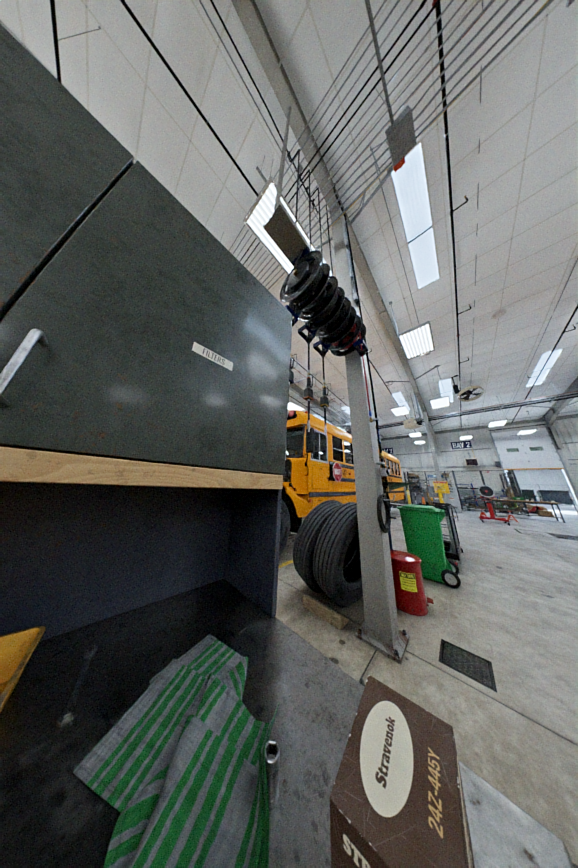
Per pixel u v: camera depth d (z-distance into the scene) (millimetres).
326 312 1764
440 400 7723
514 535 4927
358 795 153
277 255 3329
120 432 320
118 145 411
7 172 272
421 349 4964
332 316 1769
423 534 2546
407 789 157
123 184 403
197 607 507
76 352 296
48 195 304
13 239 265
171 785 191
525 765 753
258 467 535
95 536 456
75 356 294
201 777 204
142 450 339
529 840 174
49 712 256
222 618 472
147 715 262
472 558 3187
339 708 287
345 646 1346
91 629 405
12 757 211
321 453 4666
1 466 222
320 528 1925
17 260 265
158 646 378
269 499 616
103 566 455
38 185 296
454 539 2802
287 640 415
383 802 149
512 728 879
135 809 180
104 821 175
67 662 329
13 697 269
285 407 684
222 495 734
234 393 525
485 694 1036
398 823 139
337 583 1656
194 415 426
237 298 611
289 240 1626
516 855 166
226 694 286
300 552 1917
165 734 243
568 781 707
